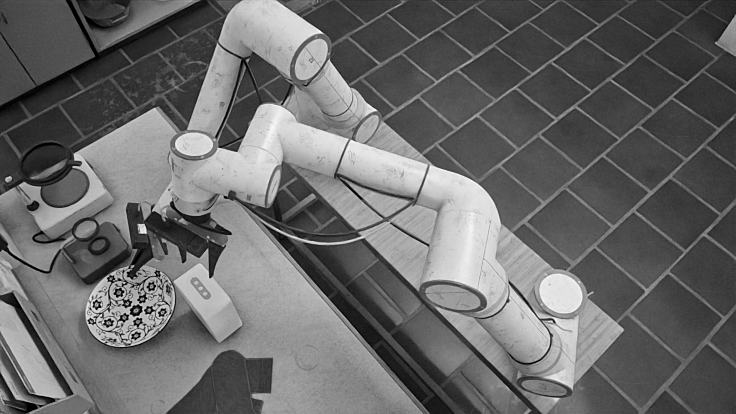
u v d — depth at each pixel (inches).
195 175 40.15
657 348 88.53
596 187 103.10
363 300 91.93
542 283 52.73
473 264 38.70
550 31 122.69
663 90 114.73
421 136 108.38
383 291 92.81
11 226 62.10
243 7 49.02
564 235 98.18
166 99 112.30
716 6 127.12
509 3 126.90
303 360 55.20
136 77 114.94
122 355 55.26
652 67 117.80
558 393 50.55
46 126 108.60
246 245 61.26
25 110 110.56
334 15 124.41
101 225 60.31
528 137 108.52
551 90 114.42
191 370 54.62
